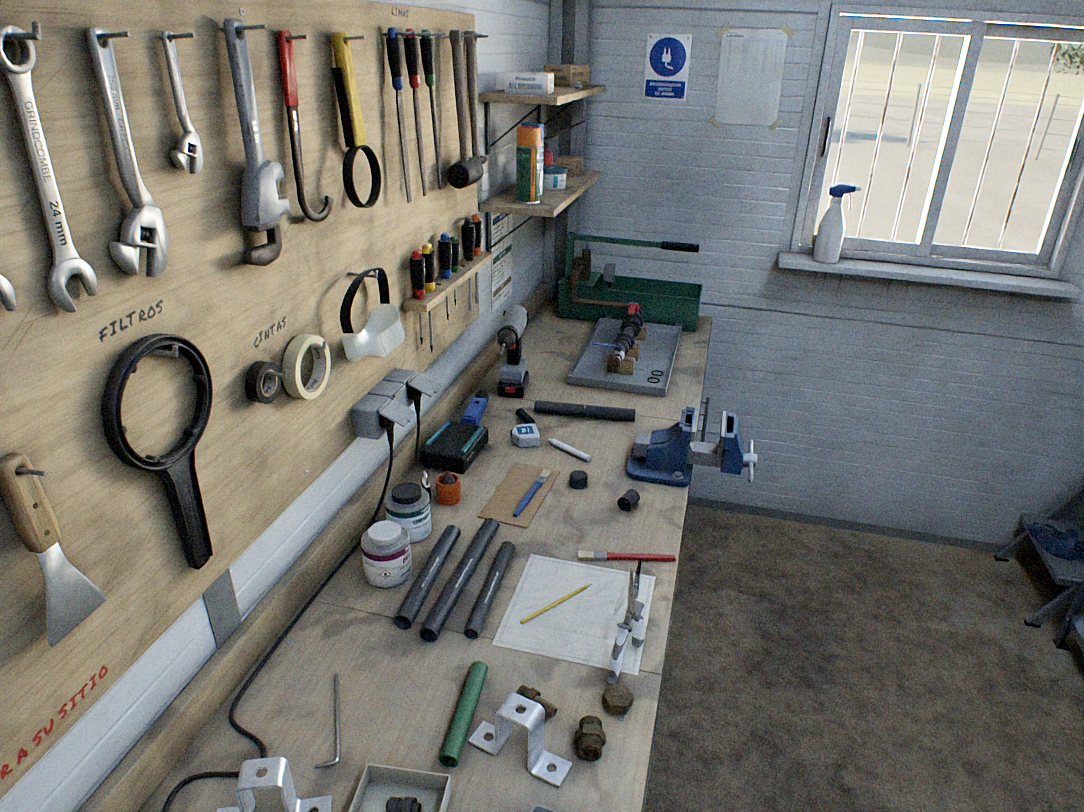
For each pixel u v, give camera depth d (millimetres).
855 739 2067
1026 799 1895
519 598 1283
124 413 804
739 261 2619
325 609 1243
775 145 2417
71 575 729
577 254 2707
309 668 1124
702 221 2588
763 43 2290
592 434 1829
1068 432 2590
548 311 2649
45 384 698
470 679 1084
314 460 1235
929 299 2511
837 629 2469
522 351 2302
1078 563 2458
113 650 832
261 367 1012
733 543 2889
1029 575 2746
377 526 1297
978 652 2381
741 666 2311
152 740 917
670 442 1623
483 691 1096
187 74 823
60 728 767
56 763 793
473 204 1836
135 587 855
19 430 676
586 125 2540
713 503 3095
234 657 1070
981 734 2085
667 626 1232
